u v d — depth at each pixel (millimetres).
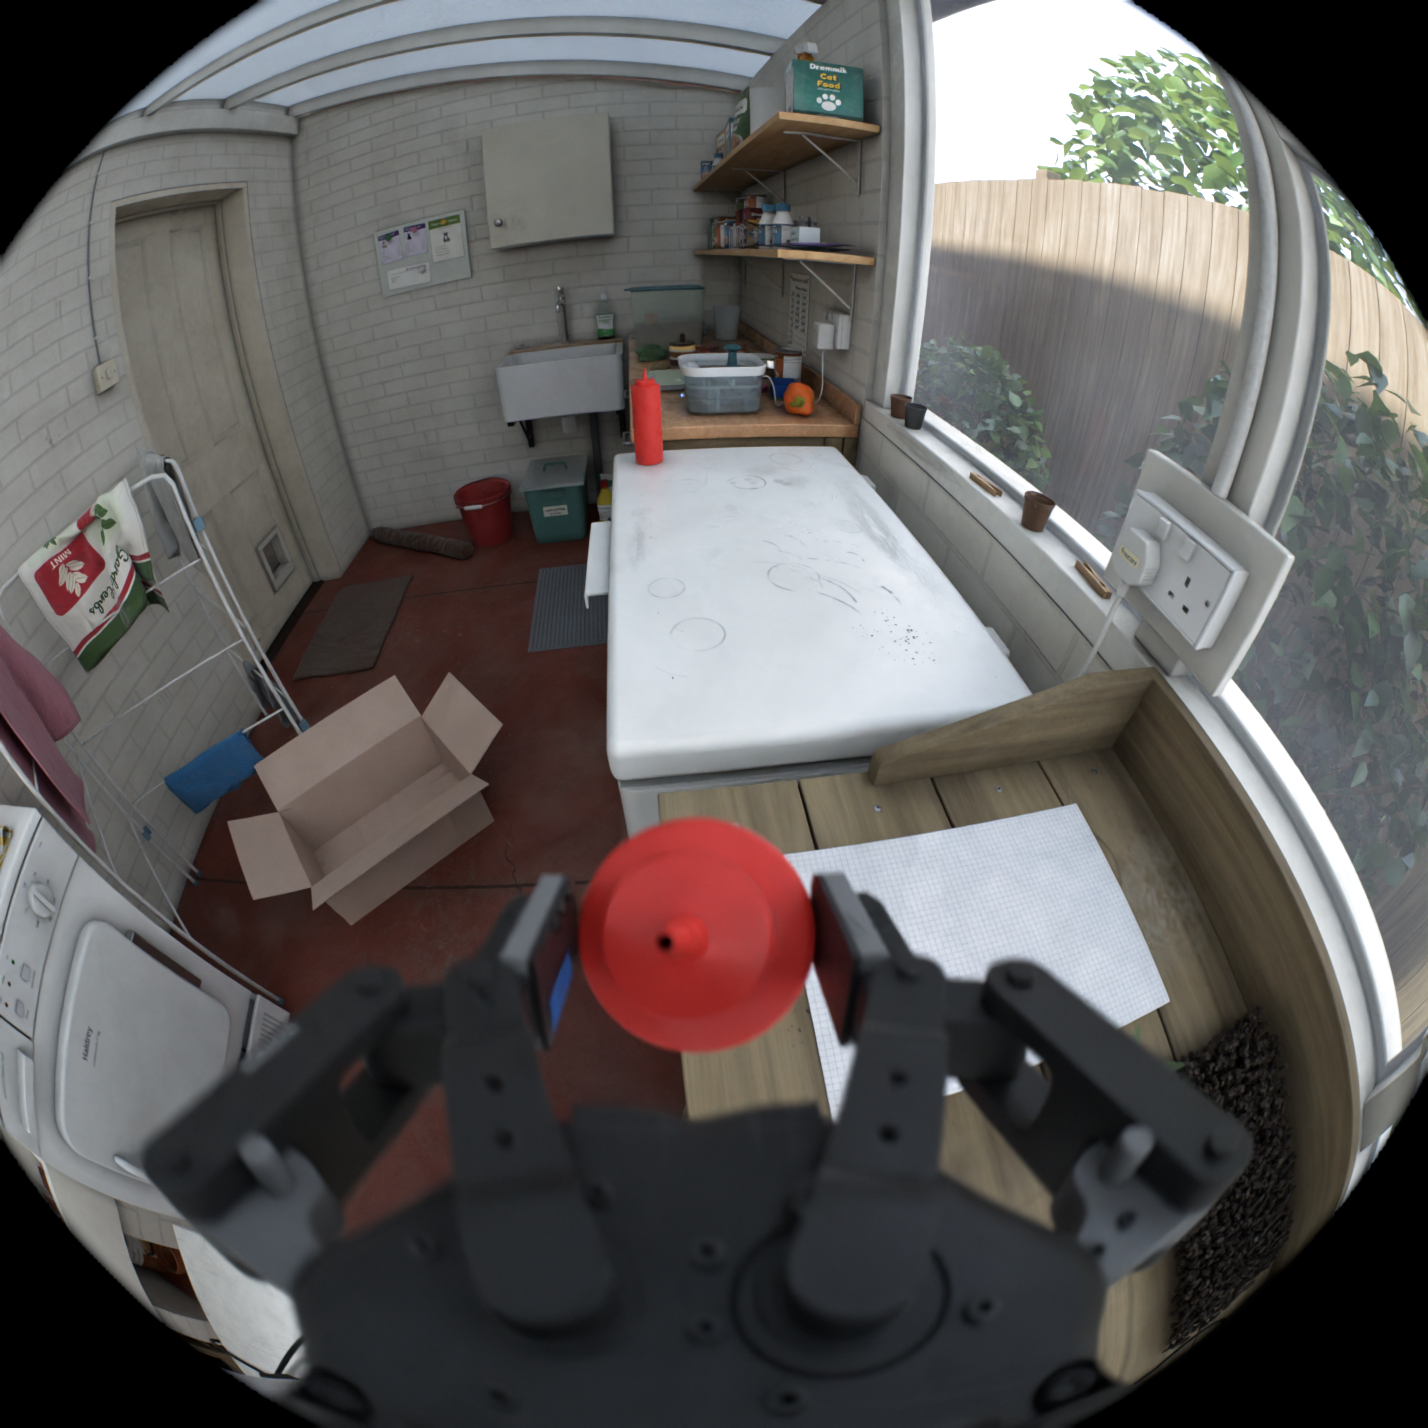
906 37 483
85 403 762
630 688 599
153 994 593
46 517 713
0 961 265
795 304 1468
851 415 1182
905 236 818
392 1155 828
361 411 2321
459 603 2239
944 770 487
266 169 1161
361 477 2563
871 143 757
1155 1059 51
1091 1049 57
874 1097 52
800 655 634
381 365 2185
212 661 1511
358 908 1219
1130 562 430
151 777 1168
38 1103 200
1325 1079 154
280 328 1694
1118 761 493
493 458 2630
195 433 1449
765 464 1057
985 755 480
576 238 1885
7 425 464
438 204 1704
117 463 966
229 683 1604
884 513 902
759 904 112
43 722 650
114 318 754
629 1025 115
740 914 111
